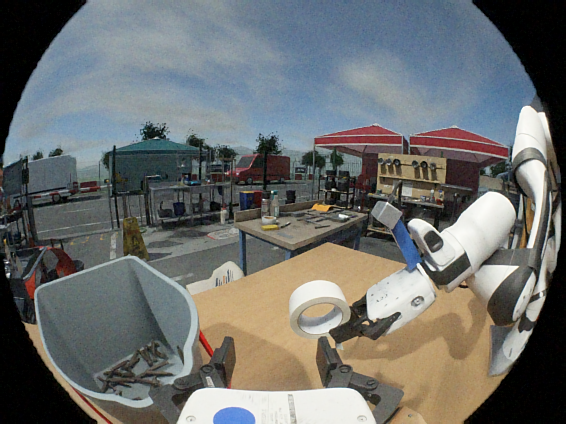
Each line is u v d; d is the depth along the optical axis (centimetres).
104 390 15.7
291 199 538.5
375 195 343.0
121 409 7.3
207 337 46.3
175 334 33.8
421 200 285.3
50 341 7.7
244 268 157.2
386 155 368.2
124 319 33.1
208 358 38.8
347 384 8.5
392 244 326.8
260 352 43.1
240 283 77.5
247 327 52.6
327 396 7.2
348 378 9.1
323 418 5.4
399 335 44.9
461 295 55.6
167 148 993.8
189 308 25.1
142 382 24.9
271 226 135.6
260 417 5.6
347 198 412.1
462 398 12.7
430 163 291.1
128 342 32.2
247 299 67.0
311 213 190.6
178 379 8.6
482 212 17.9
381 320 22.0
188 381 8.7
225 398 6.9
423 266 24.4
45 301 14.4
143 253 228.6
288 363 39.6
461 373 21.5
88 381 12.5
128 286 36.1
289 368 38.0
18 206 121.3
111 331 28.8
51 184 517.9
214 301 63.8
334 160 462.8
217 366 10.6
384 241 342.9
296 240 115.6
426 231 21.1
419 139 415.1
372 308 24.2
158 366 30.3
